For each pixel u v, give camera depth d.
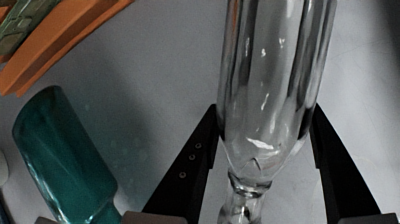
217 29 0.152
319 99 0.147
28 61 0.154
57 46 0.159
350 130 0.146
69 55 0.179
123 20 0.163
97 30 0.169
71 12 0.138
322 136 0.103
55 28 0.143
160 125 0.173
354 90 0.140
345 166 0.087
